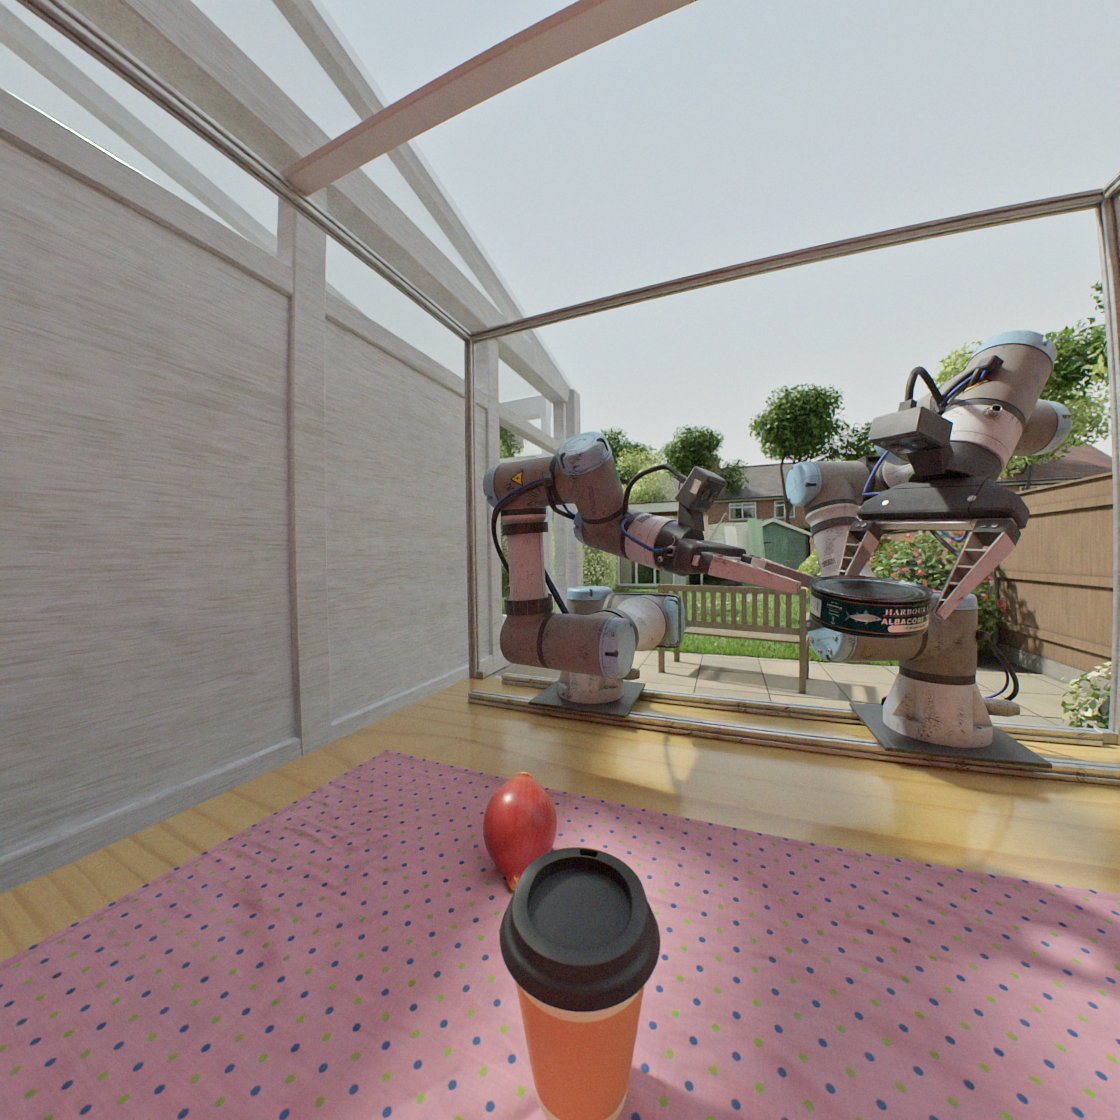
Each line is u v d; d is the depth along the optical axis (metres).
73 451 0.607
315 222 0.601
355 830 0.423
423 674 1.364
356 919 0.314
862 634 0.307
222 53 0.746
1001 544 0.287
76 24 0.337
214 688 0.792
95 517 0.632
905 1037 0.219
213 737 0.787
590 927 0.194
